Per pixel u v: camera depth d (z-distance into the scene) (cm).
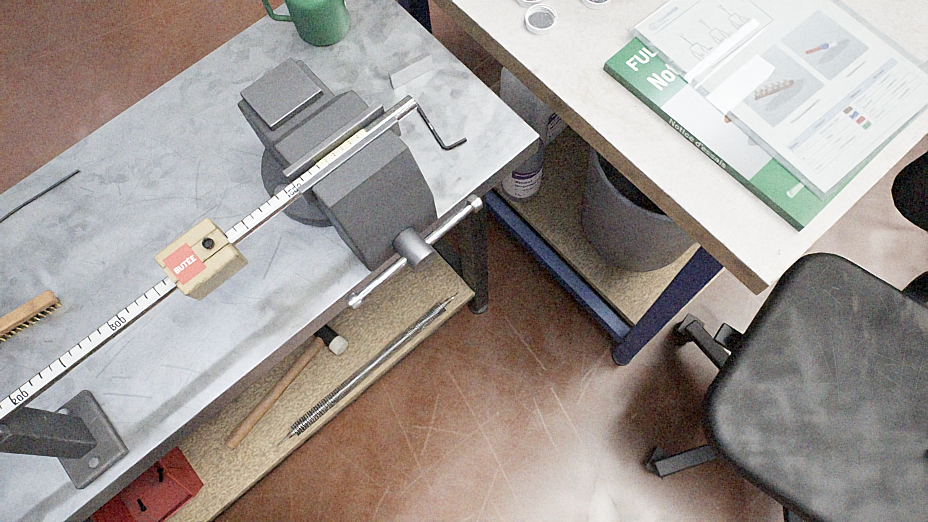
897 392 102.7
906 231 160.7
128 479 71.6
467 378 151.6
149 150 83.3
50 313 76.0
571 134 154.0
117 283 77.0
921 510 96.7
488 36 82.5
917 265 157.6
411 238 69.0
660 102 75.9
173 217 79.8
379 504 142.6
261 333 74.3
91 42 189.2
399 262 69.2
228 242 59.5
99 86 183.7
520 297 158.0
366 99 84.9
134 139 83.9
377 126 64.8
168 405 71.8
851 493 97.8
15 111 181.7
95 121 179.7
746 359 105.3
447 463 145.1
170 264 58.4
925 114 75.8
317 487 144.2
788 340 106.1
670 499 141.0
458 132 82.7
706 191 73.2
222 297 76.0
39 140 178.1
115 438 69.6
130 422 71.3
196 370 73.1
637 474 143.0
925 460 99.1
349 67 86.8
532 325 155.5
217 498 125.1
